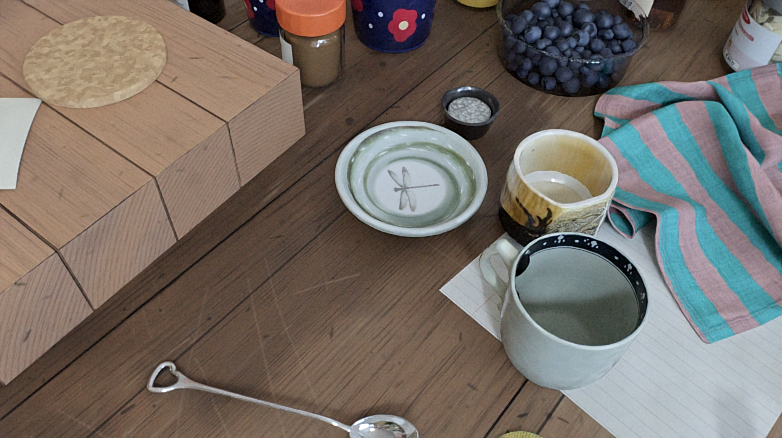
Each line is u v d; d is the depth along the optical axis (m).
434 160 0.437
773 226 0.391
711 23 0.566
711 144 0.436
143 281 0.381
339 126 0.468
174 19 0.418
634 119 0.449
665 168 0.436
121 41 0.392
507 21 0.517
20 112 0.353
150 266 0.388
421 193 0.420
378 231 0.410
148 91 0.373
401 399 0.341
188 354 0.353
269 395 0.340
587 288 0.351
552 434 0.332
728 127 0.420
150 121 0.358
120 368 0.346
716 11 0.578
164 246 0.367
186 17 0.419
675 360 0.360
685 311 0.378
